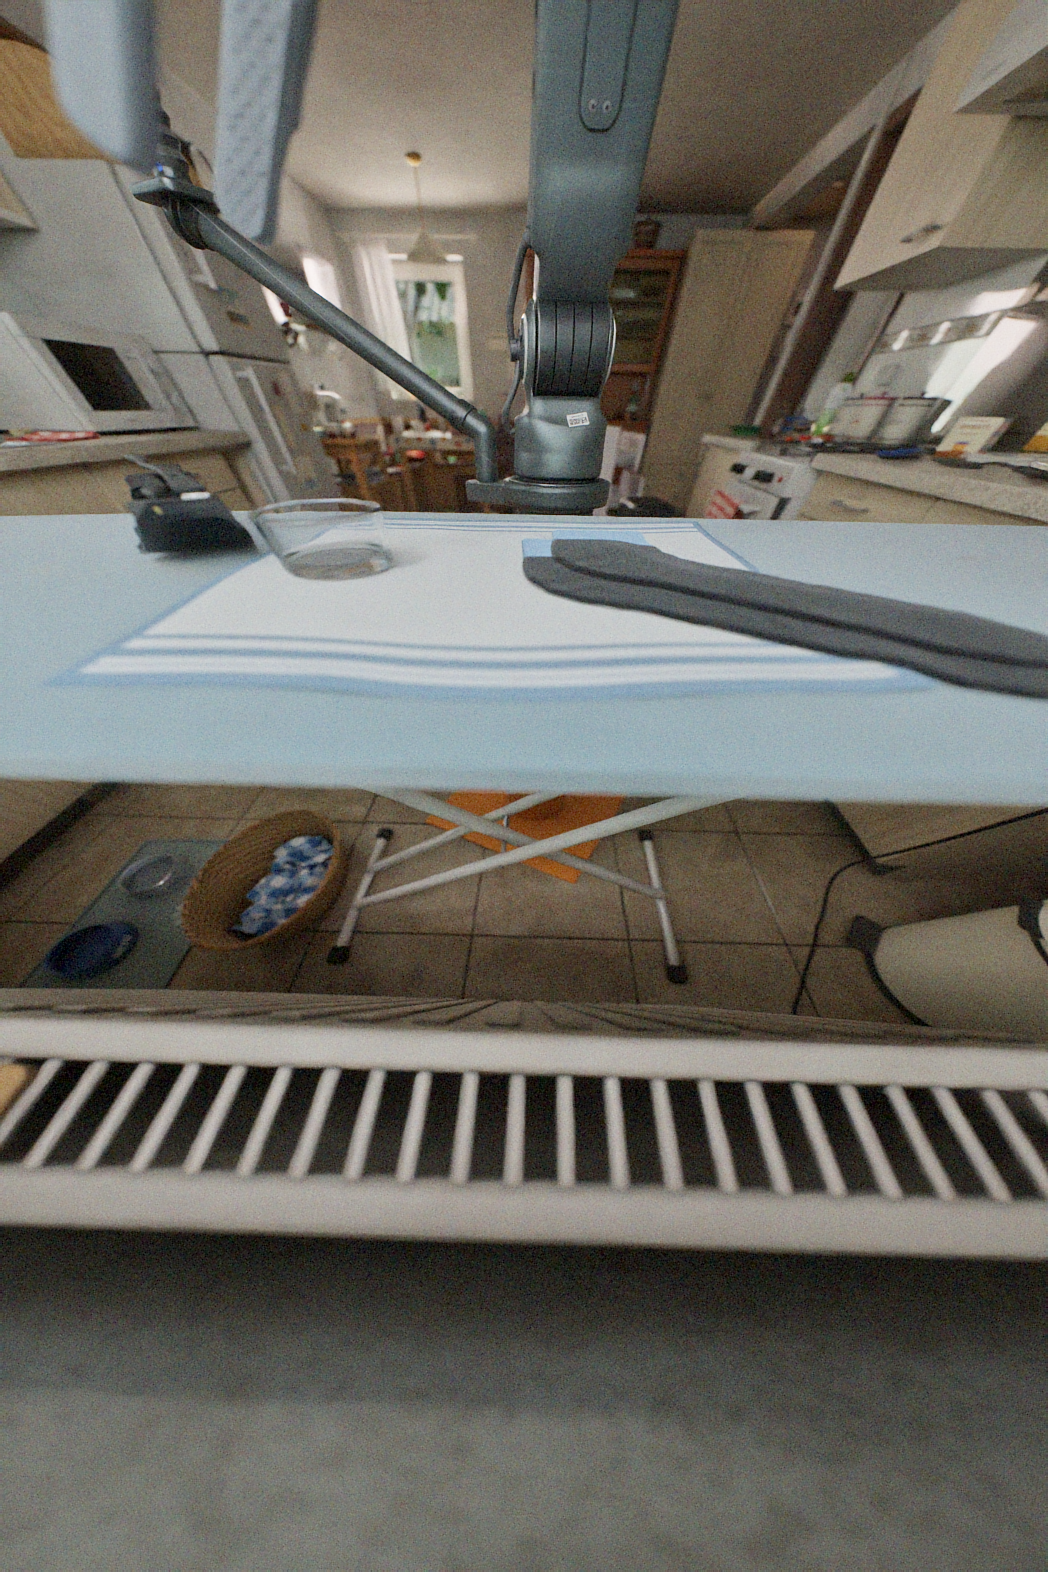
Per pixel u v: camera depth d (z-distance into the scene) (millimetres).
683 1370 104
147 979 738
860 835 900
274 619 155
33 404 1023
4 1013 165
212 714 108
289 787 1116
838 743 103
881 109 1605
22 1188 115
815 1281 139
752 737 104
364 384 3477
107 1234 152
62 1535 70
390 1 1336
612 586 180
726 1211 114
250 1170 118
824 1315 124
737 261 2678
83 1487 76
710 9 1341
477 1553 69
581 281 276
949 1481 82
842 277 1356
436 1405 93
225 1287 128
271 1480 78
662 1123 127
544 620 158
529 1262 144
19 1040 142
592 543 223
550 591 177
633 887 774
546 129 214
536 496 378
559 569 198
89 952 766
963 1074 138
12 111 921
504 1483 79
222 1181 117
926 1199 117
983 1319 124
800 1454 86
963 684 122
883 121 1587
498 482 451
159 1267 136
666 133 1947
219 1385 97
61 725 103
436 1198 115
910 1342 115
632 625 156
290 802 1074
